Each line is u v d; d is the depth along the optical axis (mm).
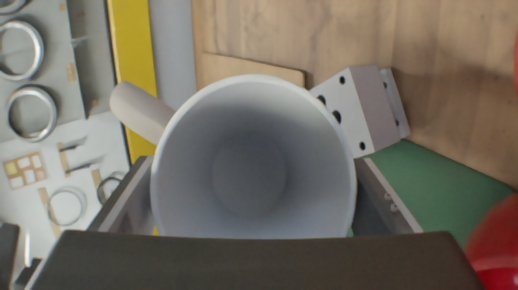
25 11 3072
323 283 53
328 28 310
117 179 4510
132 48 591
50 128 3607
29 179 3705
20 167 3581
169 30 650
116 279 51
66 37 3505
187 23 671
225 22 470
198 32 555
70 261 53
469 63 204
